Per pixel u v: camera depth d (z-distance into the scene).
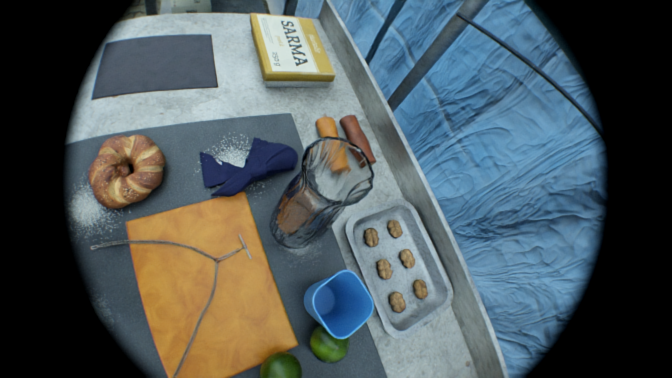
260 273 0.331
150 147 0.317
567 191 0.451
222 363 0.270
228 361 0.273
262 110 0.472
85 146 0.306
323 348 0.274
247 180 0.350
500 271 0.605
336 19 0.583
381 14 0.812
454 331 0.421
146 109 0.389
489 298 0.670
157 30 0.462
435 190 0.780
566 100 0.403
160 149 0.350
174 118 0.401
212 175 0.362
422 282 0.424
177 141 0.364
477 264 0.665
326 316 0.328
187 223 0.323
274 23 0.527
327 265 0.370
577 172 0.428
